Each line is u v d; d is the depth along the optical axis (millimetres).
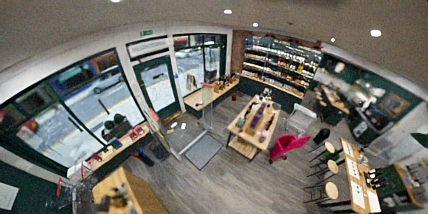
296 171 1754
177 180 1885
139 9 758
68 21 305
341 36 714
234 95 3986
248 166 2086
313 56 2061
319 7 374
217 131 2962
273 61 3065
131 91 2024
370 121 1386
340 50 1345
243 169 2043
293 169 1813
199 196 1630
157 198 1532
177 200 1546
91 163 1429
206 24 2494
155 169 2046
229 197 1589
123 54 1446
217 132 2933
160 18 1404
